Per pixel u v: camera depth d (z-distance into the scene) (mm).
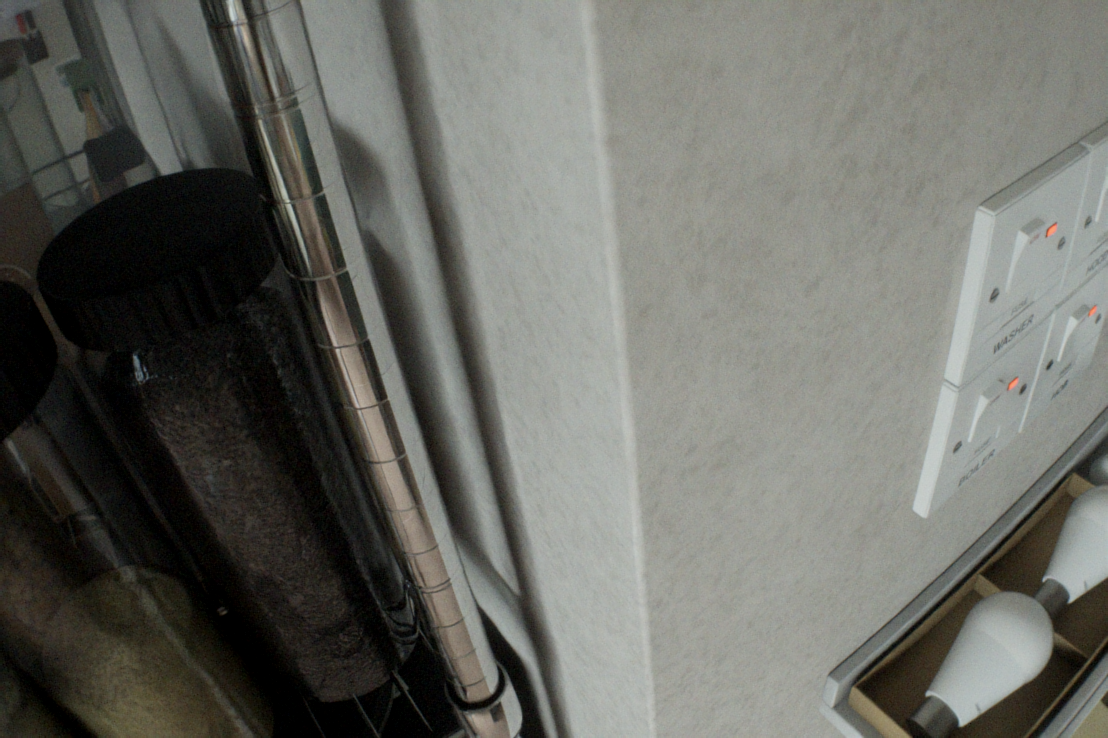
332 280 245
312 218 232
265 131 214
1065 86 312
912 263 297
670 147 202
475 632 367
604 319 226
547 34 187
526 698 592
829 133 235
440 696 508
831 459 331
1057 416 513
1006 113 291
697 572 311
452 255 305
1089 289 413
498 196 249
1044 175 320
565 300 241
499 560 458
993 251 314
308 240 235
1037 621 439
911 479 396
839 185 249
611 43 178
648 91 190
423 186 299
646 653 322
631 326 224
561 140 203
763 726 450
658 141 199
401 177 315
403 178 314
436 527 320
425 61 250
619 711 393
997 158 301
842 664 472
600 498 287
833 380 302
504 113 222
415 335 397
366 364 265
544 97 201
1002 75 277
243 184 301
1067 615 497
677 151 204
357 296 252
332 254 240
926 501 403
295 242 236
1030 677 438
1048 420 503
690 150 206
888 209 271
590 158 196
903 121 253
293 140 217
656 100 193
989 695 433
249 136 217
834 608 419
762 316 257
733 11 193
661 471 264
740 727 428
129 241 279
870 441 345
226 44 200
